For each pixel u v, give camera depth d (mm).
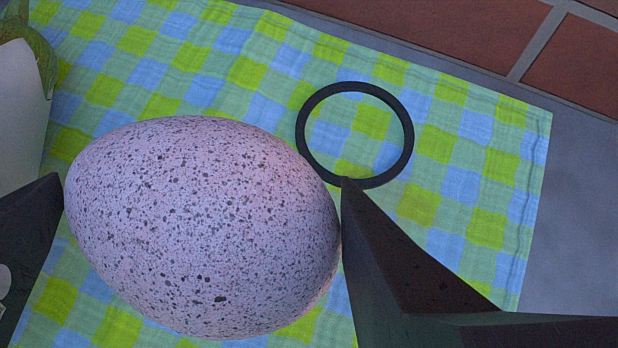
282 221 107
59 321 177
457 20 263
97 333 174
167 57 229
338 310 185
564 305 189
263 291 106
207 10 241
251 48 227
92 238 109
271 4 245
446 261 194
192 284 102
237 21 236
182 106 217
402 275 82
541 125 221
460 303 75
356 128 216
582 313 187
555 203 207
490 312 70
